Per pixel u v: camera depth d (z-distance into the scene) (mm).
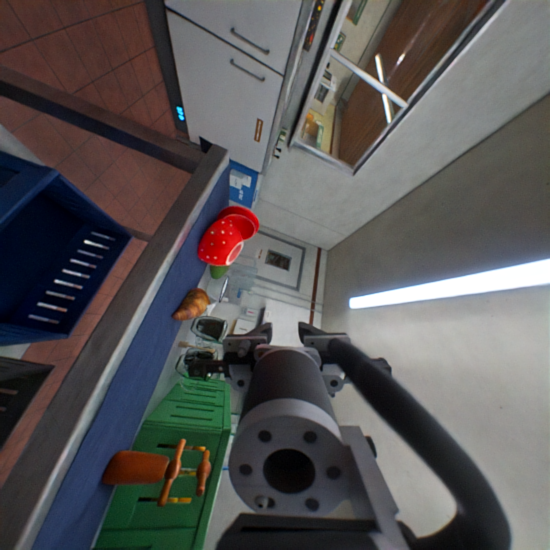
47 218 516
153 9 772
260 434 64
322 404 74
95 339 183
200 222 316
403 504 1121
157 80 984
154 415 381
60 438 150
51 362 884
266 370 95
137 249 1319
